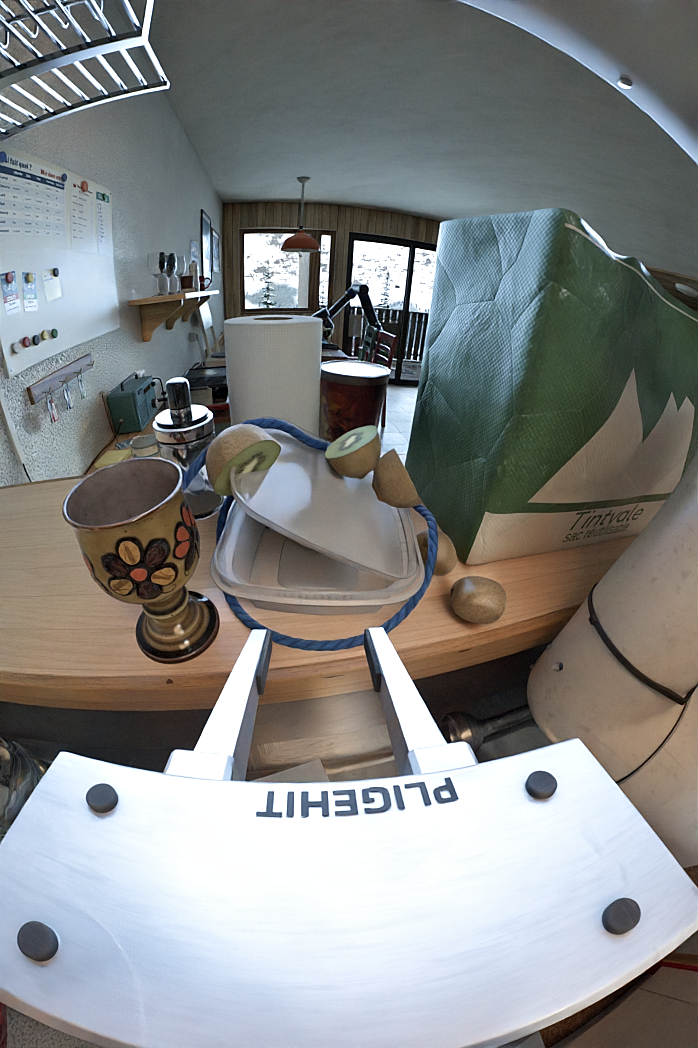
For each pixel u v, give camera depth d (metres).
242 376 0.316
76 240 0.549
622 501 0.326
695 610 0.142
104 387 0.869
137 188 0.813
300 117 1.111
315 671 0.247
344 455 0.289
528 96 0.600
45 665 0.214
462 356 0.307
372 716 0.370
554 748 0.054
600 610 0.211
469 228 0.241
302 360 0.316
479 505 0.306
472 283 0.272
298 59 0.567
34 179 0.301
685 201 0.789
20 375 0.474
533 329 0.207
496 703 0.423
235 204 2.948
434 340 0.352
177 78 0.565
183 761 0.065
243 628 0.273
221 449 0.220
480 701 0.426
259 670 0.114
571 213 0.147
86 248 0.608
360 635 0.266
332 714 0.340
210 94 0.759
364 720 0.374
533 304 0.201
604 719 0.193
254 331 0.285
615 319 0.194
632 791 0.160
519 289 0.213
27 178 0.280
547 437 0.254
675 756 0.146
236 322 0.291
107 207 0.644
